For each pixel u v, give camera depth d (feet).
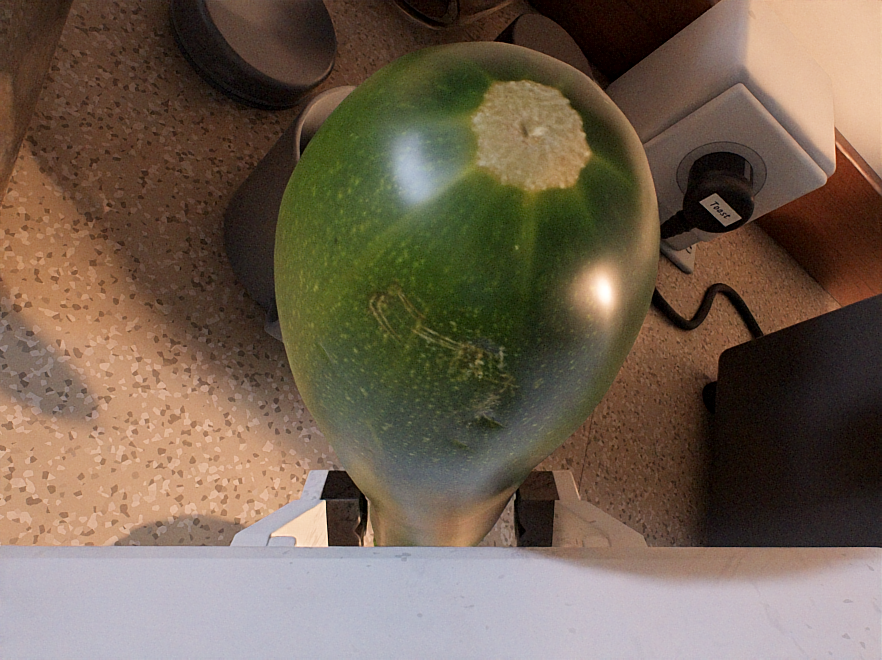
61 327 0.869
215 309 0.993
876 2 1.580
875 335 1.340
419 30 1.442
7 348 0.827
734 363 1.576
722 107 1.341
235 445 0.949
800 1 1.618
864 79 1.718
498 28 1.607
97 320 0.896
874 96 1.744
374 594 0.444
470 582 0.455
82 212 0.928
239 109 1.123
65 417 0.840
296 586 0.450
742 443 1.443
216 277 1.010
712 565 0.472
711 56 1.415
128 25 1.054
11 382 0.818
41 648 0.402
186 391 0.933
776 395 1.442
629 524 1.347
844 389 1.329
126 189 0.973
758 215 1.512
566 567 0.469
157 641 0.407
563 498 0.601
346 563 0.471
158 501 0.871
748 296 1.891
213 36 1.035
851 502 1.203
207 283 0.999
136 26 1.062
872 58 1.675
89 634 0.411
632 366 1.504
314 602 0.437
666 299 1.659
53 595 0.441
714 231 1.444
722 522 1.380
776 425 1.403
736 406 1.507
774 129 1.351
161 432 0.899
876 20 1.609
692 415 1.575
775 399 1.439
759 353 1.536
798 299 2.058
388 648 0.403
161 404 0.909
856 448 1.248
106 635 0.411
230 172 1.078
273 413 0.995
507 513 1.183
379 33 1.370
